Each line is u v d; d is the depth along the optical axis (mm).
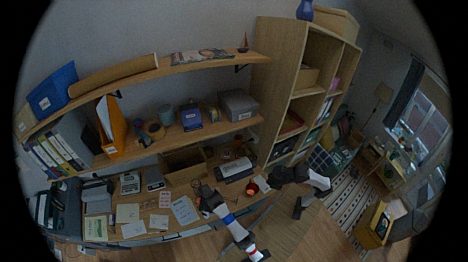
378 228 732
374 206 1077
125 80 399
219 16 590
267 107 857
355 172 1871
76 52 317
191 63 499
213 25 614
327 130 1734
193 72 755
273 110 808
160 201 830
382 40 1140
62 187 465
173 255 1036
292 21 459
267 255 620
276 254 626
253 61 588
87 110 530
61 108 274
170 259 988
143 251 976
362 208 1342
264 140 998
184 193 905
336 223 1284
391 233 700
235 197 911
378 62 1419
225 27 647
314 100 953
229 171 998
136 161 970
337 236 1132
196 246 1171
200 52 599
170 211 787
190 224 738
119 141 563
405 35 496
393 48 993
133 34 458
